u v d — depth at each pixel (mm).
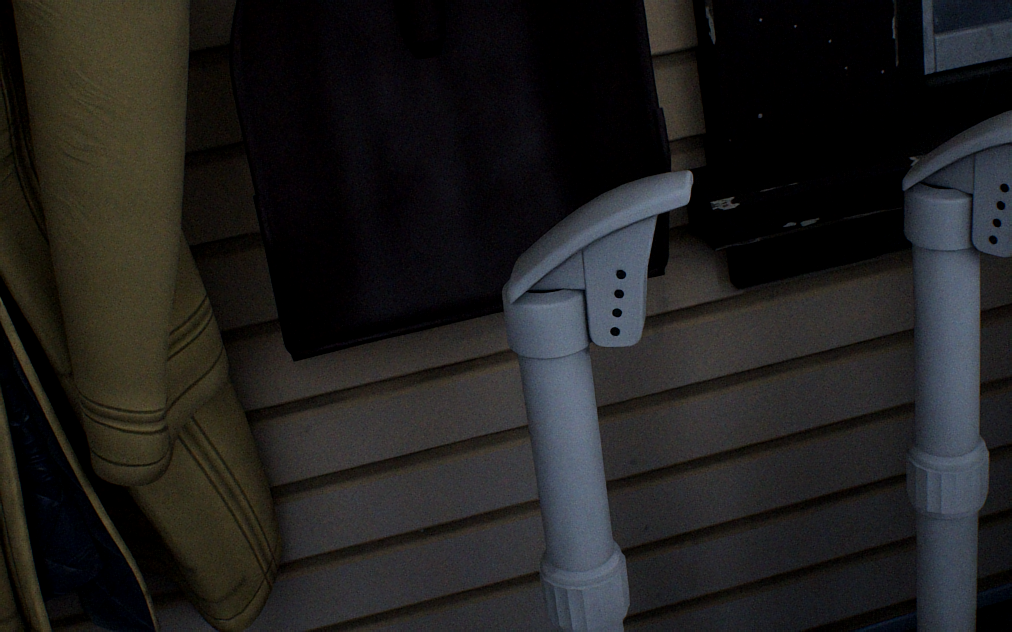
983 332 1303
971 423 999
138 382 943
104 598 1099
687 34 1123
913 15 1154
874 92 1149
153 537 1162
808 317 1250
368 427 1194
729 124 1131
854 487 1328
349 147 1050
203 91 1059
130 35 885
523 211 1080
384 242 1067
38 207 980
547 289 878
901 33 1158
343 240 1051
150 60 896
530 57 1061
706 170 1168
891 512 1354
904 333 1285
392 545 1247
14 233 958
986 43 1199
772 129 1141
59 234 918
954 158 903
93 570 1065
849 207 1148
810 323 1252
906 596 1395
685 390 1255
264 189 989
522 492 1249
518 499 1250
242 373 1150
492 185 1074
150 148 905
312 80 1023
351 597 1252
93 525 1054
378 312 1069
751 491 1306
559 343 878
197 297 1030
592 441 920
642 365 1230
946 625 1068
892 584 1388
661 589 1324
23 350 975
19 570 1034
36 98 890
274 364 1154
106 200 903
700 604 1348
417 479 1226
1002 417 1342
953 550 1039
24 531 1016
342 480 1212
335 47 1031
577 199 1080
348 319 1062
